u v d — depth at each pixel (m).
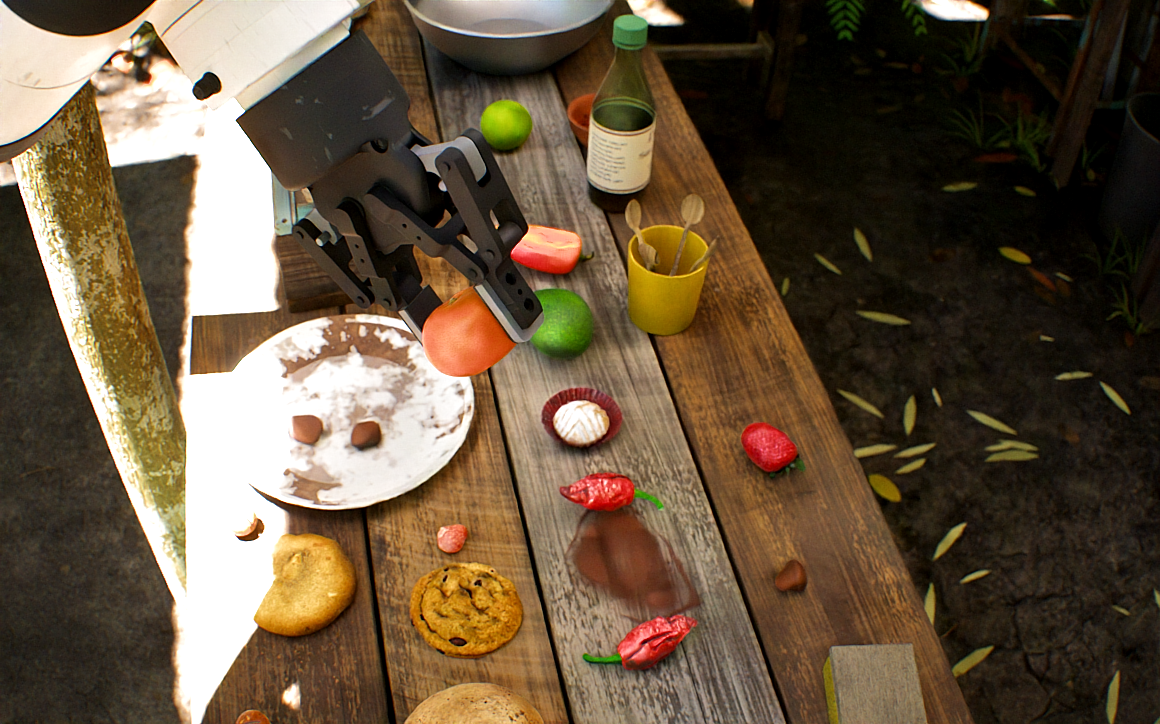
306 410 0.921
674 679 0.776
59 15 0.375
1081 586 1.865
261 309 1.007
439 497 0.875
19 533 1.801
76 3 0.376
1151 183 2.377
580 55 1.345
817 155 2.713
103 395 0.949
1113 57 2.926
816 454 0.927
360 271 0.561
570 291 0.968
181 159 2.576
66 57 0.399
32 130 0.469
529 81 1.296
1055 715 1.683
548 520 0.866
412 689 0.757
